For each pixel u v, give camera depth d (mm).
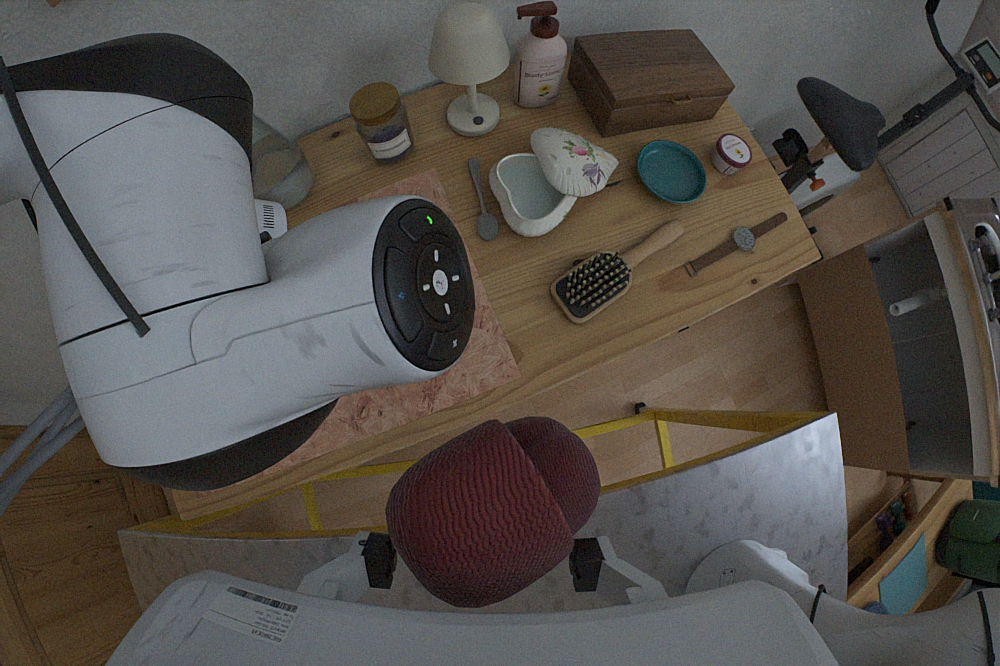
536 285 499
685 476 438
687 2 535
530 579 124
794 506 435
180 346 90
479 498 119
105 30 189
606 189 533
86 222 67
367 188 513
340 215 140
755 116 1098
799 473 445
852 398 1108
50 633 326
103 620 543
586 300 470
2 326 362
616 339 492
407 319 131
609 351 489
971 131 1034
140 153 76
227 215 108
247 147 122
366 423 452
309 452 439
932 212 686
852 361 1096
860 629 186
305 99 471
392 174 519
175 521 478
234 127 109
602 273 468
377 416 455
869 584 814
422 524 113
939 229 675
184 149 89
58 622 377
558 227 517
